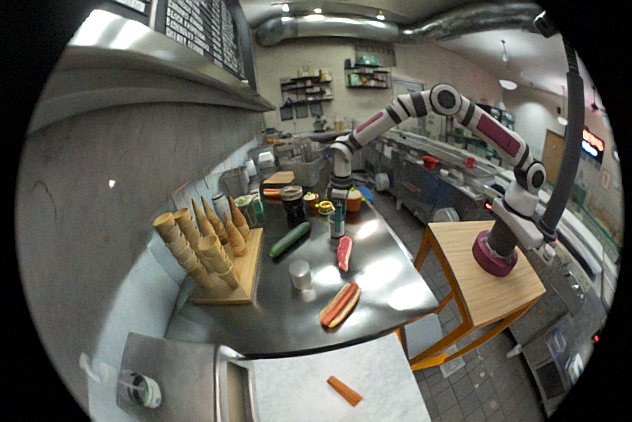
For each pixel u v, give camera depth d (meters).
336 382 0.223
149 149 0.357
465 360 0.650
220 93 0.589
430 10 1.022
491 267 0.315
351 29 1.819
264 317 0.370
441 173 1.290
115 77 0.080
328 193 0.509
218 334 0.322
